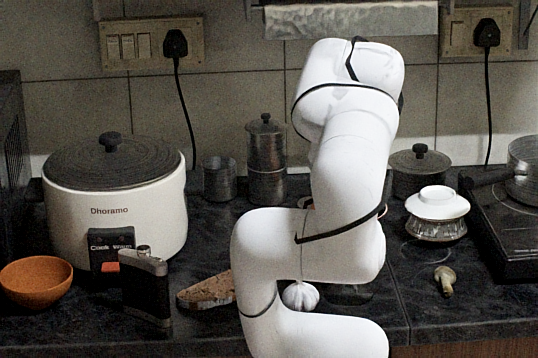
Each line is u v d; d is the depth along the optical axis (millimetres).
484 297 1688
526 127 2140
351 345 1302
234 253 1199
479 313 1644
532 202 1831
